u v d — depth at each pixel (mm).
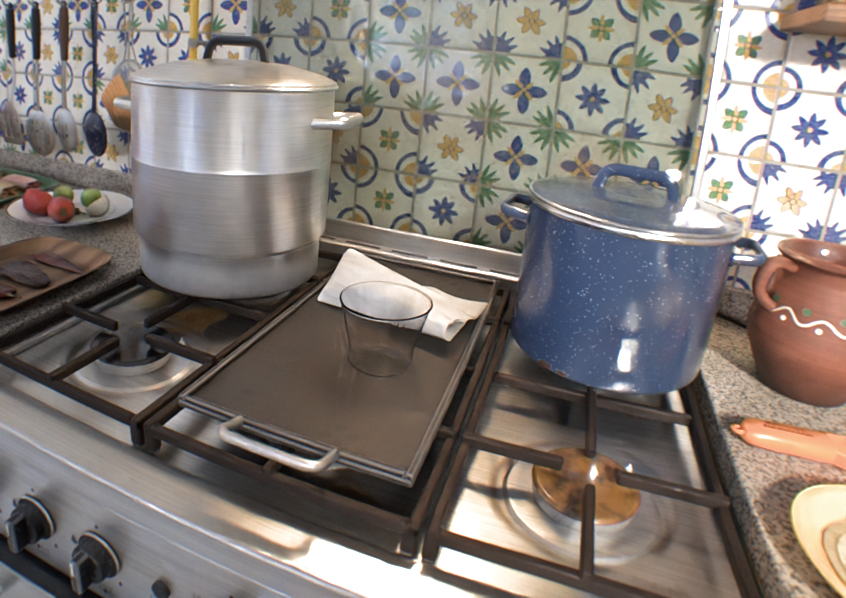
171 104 658
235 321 756
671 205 577
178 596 438
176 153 670
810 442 474
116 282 761
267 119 669
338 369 577
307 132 712
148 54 1117
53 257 814
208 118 653
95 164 1237
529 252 635
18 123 1212
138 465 462
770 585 370
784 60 700
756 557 396
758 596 336
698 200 633
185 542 412
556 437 551
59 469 460
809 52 686
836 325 524
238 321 757
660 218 534
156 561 438
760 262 533
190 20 1006
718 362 659
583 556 358
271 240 714
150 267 749
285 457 416
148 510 421
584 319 562
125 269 827
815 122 700
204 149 663
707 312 543
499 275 850
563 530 425
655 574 385
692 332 541
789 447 477
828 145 699
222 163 668
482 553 372
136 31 1118
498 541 417
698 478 488
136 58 1131
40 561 526
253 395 520
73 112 1233
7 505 521
